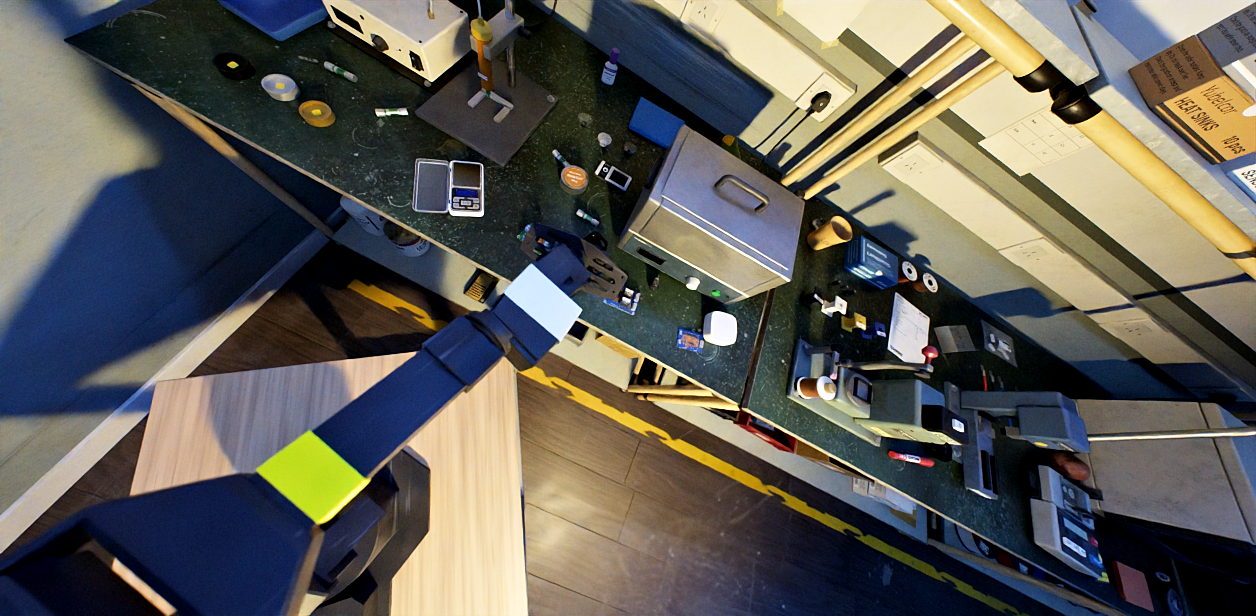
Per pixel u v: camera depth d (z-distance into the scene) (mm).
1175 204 459
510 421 548
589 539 1159
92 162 591
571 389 1299
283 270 1070
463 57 704
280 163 896
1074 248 827
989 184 784
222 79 536
